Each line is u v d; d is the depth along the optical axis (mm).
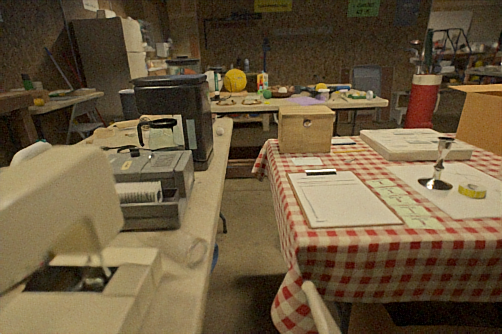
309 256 592
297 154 1077
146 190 635
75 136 3850
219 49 4243
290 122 1047
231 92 2428
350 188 787
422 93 2340
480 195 715
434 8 8720
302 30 4107
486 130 1038
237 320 1233
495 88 1148
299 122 1045
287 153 1092
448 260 580
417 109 2400
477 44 8504
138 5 6329
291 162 1001
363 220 638
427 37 4233
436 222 627
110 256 471
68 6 3781
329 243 579
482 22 8863
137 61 4322
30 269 518
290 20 4083
